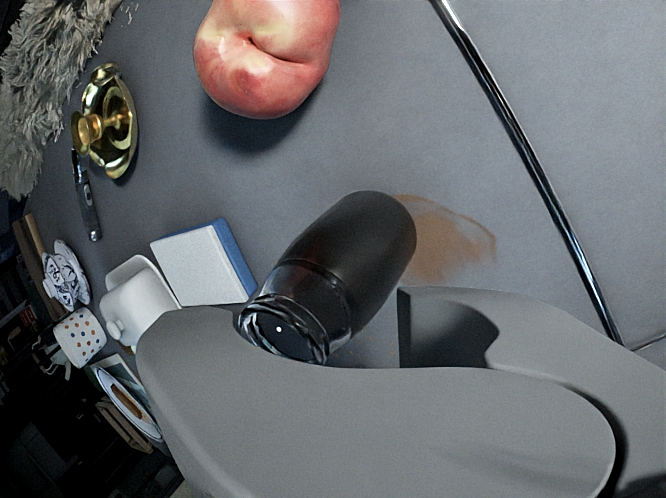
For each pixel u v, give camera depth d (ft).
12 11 2.384
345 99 0.937
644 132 0.799
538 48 0.805
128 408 1.941
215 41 0.691
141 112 1.119
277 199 1.065
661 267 0.870
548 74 0.816
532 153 0.853
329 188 1.015
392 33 0.867
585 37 0.775
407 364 0.426
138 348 0.213
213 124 1.051
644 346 0.918
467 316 0.325
